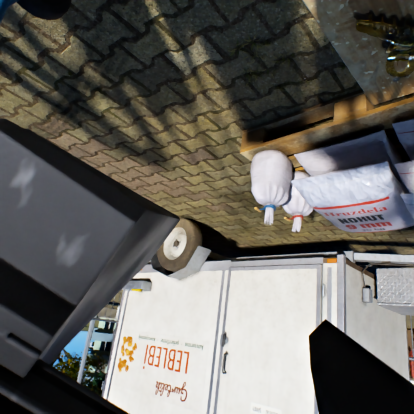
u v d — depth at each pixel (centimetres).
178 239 358.7
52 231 5.2
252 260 326.4
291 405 239.8
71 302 5.5
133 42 146.0
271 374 256.5
